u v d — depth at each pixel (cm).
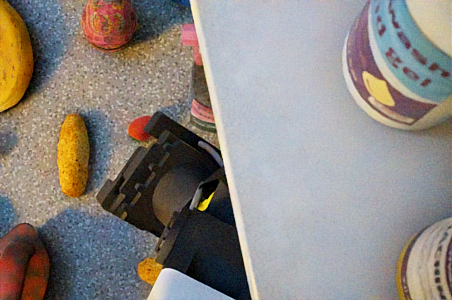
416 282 45.2
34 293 98.4
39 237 99.6
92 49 106.4
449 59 38.0
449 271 39.9
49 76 105.9
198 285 67.3
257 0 52.2
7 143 104.7
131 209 84.3
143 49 106.4
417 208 50.3
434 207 50.3
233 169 50.7
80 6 107.3
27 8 107.3
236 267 68.7
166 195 82.8
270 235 50.1
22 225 99.6
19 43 103.1
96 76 105.9
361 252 49.9
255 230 50.1
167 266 67.7
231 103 51.3
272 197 50.4
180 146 84.0
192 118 100.0
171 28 106.8
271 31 51.9
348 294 49.5
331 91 51.3
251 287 50.5
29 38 104.3
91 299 101.8
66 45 106.5
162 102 105.4
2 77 103.1
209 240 69.4
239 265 68.8
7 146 104.6
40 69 106.1
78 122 103.1
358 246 49.9
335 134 51.0
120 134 104.8
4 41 103.3
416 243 46.9
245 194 50.4
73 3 107.3
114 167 104.2
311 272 49.7
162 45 106.5
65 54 106.4
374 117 50.5
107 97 105.5
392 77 43.9
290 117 51.1
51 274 102.3
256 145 50.9
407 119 48.1
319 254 49.9
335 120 51.1
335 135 50.9
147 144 104.6
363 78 47.5
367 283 49.6
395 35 40.7
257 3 52.2
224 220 74.5
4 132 104.9
